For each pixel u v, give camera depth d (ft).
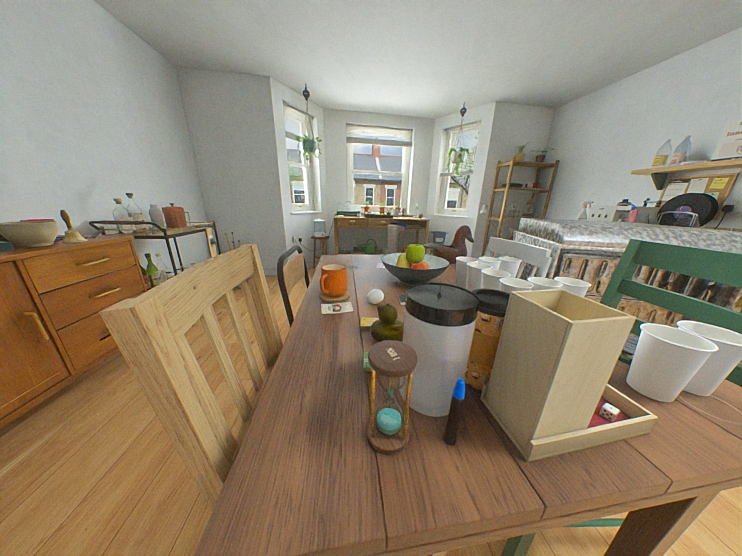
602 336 0.772
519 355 0.940
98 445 3.170
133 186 6.171
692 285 3.235
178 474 2.875
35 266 3.107
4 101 3.798
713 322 1.861
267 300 2.122
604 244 3.299
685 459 0.924
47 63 4.367
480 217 11.190
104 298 4.007
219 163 8.895
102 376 4.382
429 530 0.705
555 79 7.836
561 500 0.783
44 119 4.320
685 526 1.433
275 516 0.720
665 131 6.639
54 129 4.472
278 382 1.255
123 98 5.910
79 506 2.537
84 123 5.002
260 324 2.089
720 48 5.613
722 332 1.267
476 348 1.176
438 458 0.903
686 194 5.867
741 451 0.960
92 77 5.170
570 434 0.913
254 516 0.718
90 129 5.122
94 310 3.842
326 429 1.004
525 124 10.097
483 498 0.783
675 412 1.143
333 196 12.319
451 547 0.759
